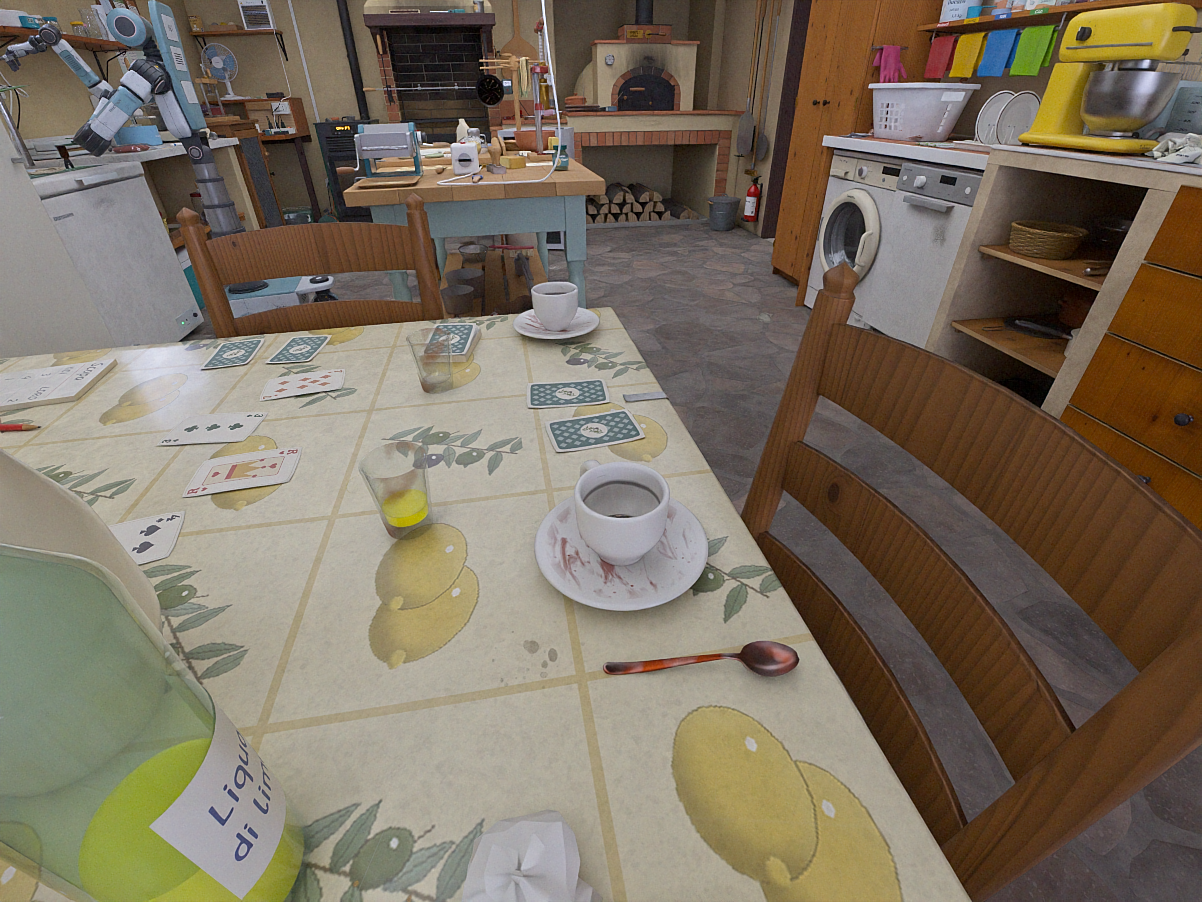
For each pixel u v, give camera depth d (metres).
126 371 0.632
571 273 1.980
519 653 0.303
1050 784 0.265
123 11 1.981
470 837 0.225
